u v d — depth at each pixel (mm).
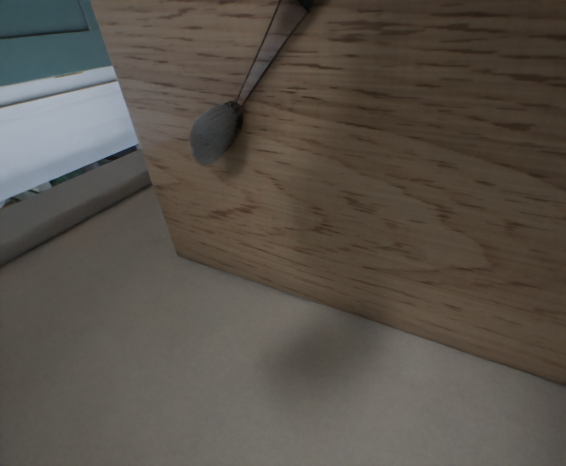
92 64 1102
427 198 118
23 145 1022
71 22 1028
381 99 107
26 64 942
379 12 94
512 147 97
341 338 167
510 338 136
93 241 254
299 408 139
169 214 201
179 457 126
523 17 81
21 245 239
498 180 104
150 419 139
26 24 929
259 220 166
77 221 272
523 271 117
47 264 233
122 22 137
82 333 179
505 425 129
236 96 132
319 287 174
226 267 205
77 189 296
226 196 168
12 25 902
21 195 1631
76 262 233
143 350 168
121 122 1297
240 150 146
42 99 1028
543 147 94
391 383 146
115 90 1232
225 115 126
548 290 117
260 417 137
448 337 151
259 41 115
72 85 1106
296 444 128
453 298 138
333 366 155
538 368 138
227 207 172
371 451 124
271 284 193
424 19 90
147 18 131
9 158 998
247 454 126
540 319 125
